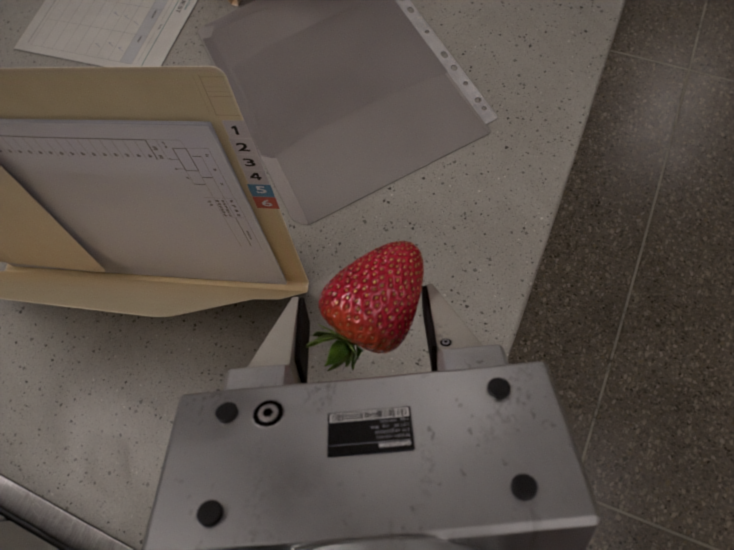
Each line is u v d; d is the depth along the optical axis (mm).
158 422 482
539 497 122
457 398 143
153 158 362
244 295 431
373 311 184
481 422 137
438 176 534
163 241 464
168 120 336
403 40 594
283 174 554
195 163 362
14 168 395
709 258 1223
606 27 573
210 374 492
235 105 318
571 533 120
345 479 129
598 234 1271
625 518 1066
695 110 1353
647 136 1343
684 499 1065
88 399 497
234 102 316
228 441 140
